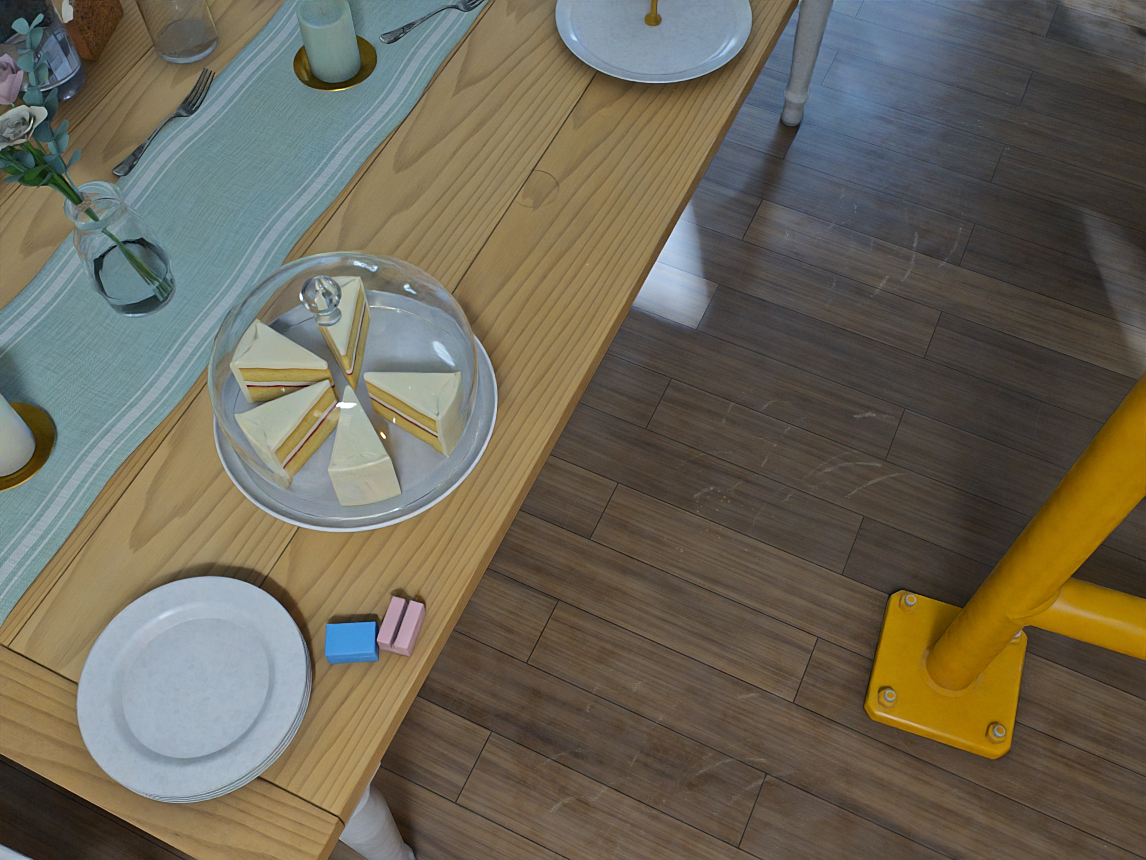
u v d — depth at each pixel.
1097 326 2.216
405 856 1.584
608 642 1.890
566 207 1.388
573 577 1.949
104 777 1.041
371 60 1.505
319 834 1.016
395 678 1.089
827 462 2.063
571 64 1.514
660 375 2.158
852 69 2.577
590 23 1.547
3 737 1.060
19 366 1.269
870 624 1.906
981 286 2.266
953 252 2.309
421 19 1.543
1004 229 2.340
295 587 1.136
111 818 1.747
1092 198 2.383
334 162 1.423
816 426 2.101
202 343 1.284
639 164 1.424
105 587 1.136
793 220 2.352
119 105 1.475
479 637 1.894
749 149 2.453
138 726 1.036
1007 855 1.720
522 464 1.207
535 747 1.802
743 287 2.264
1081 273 2.282
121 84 1.495
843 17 2.665
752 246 2.317
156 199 1.393
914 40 2.626
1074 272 2.284
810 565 1.961
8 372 1.265
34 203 1.391
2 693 1.081
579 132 1.451
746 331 2.210
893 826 1.741
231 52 1.525
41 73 1.092
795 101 2.418
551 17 1.561
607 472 2.052
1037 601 1.483
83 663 1.096
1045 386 2.146
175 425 1.231
